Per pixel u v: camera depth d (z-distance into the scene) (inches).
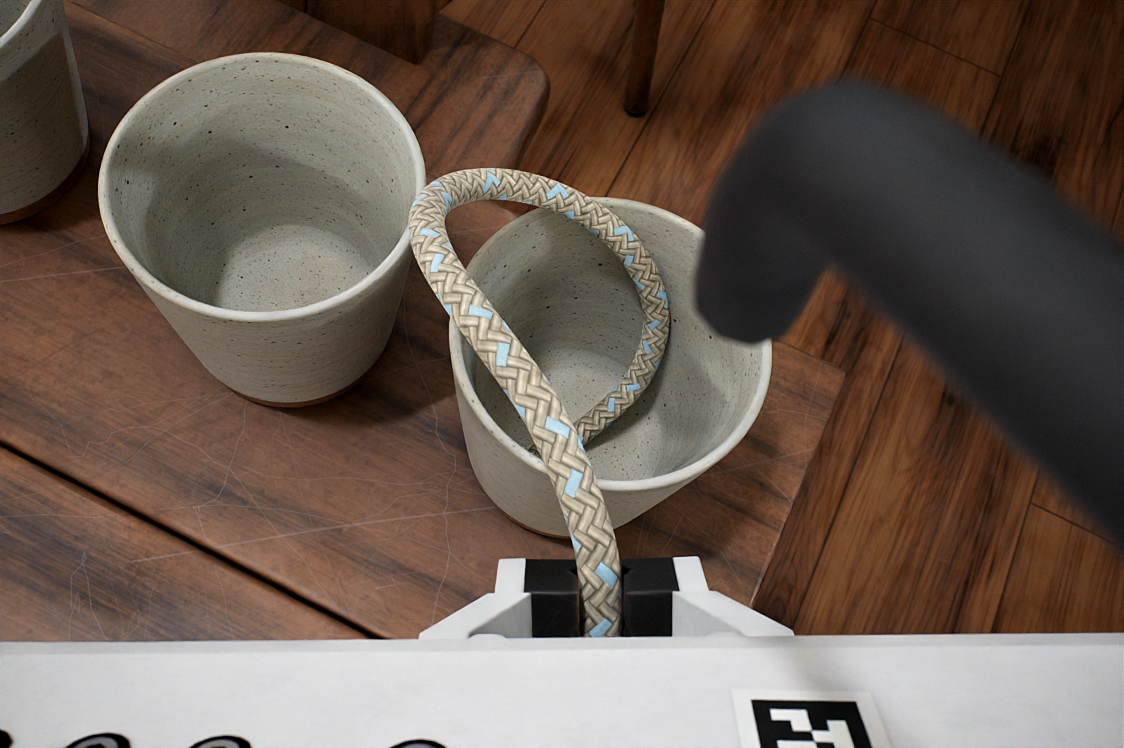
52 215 15.03
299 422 14.25
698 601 7.31
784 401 15.21
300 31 30.85
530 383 7.92
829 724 5.30
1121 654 5.88
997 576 45.99
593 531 7.73
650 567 7.88
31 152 13.73
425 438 14.37
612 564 7.78
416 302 15.16
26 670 5.94
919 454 47.87
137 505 13.58
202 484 13.77
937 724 5.30
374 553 13.67
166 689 5.73
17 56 12.25
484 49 31.37
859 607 44.73
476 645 6.14
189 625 13.06
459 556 13.78
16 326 14.32
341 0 30.09
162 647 6.19
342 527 13.76
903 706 5.45
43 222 14.97
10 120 12.94
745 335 2.50
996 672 5.74
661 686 5.67
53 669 5.94
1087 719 5.32
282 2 31.14
